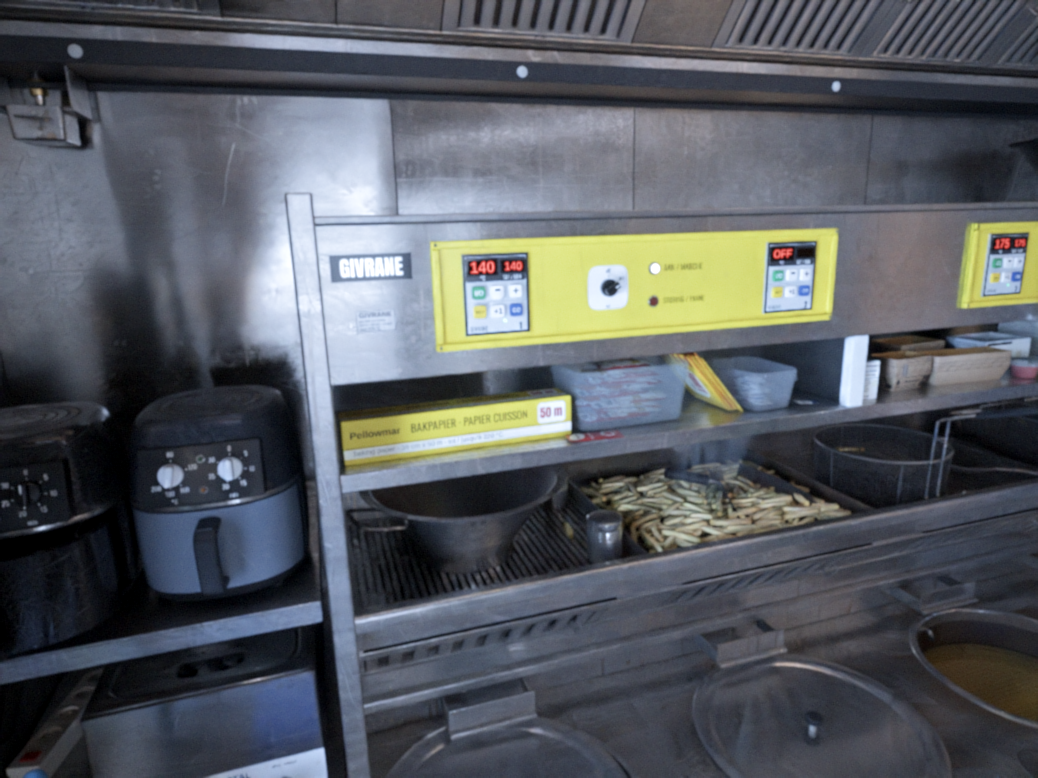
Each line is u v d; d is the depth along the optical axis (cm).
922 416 201.4
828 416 134.7
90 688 134.1
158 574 98.7
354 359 98.5
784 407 137.7
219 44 119.0
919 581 164.6
